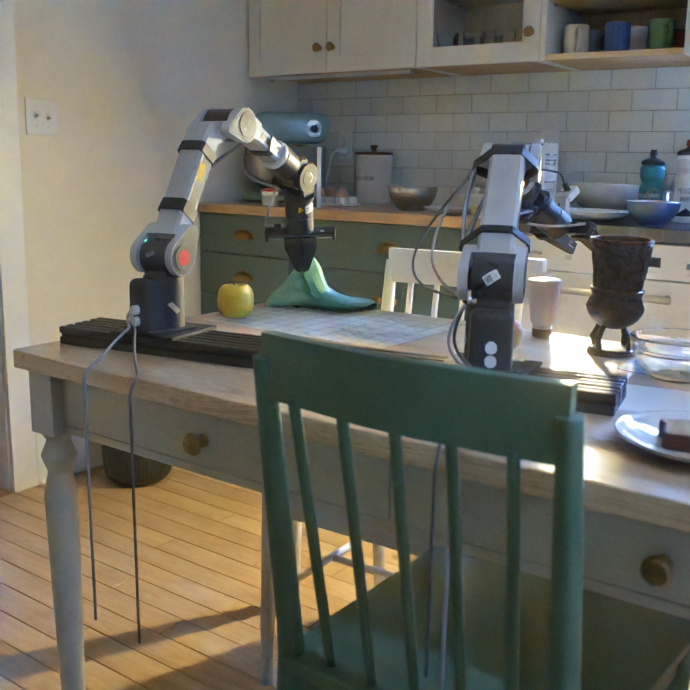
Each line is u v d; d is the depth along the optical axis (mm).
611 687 1040
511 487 816
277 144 1680
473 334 1191
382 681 1049
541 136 3132
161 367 1363
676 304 2361
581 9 2859
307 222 1827
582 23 2976
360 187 3424
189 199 1468
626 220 2663
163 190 3199
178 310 1462
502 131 3226
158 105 3126
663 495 860
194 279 3388
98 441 1437
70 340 1515
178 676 1833
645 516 869
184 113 3232
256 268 3231
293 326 1715
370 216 2870
